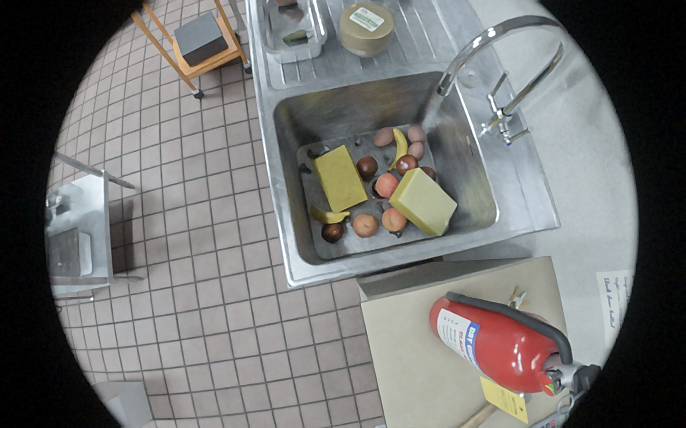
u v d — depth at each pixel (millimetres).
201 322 1456
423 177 781
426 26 731
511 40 553
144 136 1641
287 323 1449
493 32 323
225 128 1637
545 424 520
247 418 1370
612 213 407
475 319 391
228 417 1369
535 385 275
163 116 1661
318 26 679
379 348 574
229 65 1712
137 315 1462
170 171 1598
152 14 1245
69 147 1653
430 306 587
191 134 1636
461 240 626
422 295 591
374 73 698
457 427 543
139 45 1775
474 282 593
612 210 406
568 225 528
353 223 867
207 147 1617
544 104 518
